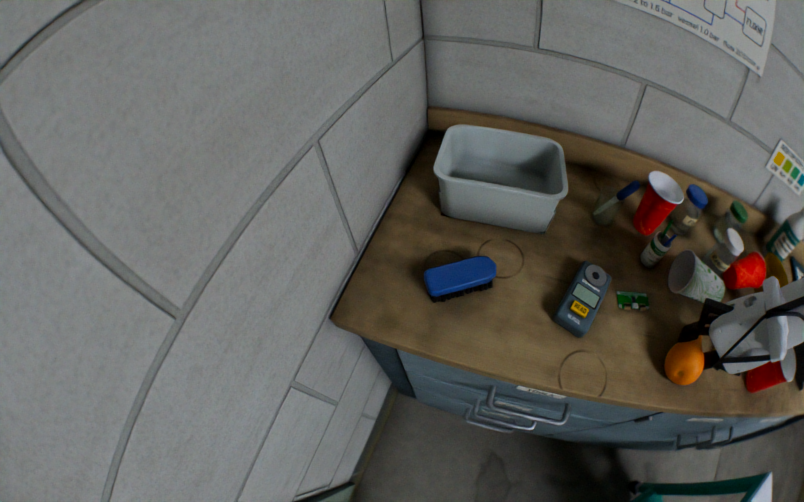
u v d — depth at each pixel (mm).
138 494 136
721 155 366
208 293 223
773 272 298
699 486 377
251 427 305
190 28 132
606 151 515
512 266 456
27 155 62
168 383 187
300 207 321
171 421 188
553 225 492
